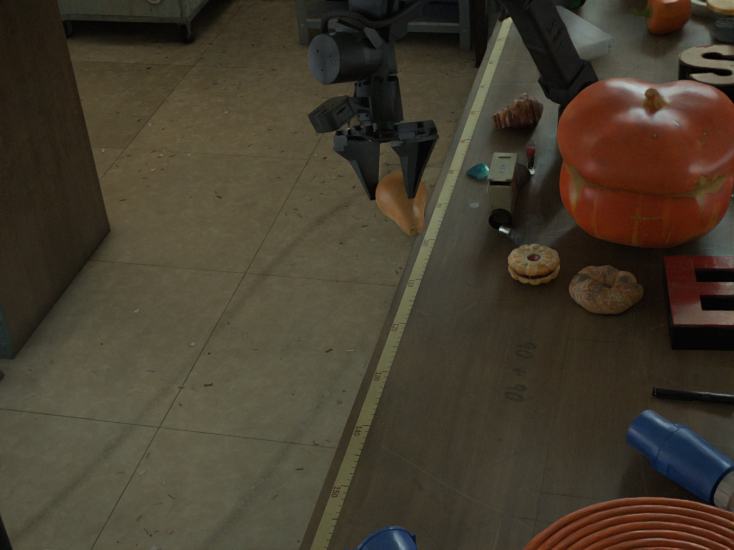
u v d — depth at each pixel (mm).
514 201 1739
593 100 1606
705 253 1637
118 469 2534
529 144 1839
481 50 3976
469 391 1436
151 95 4014
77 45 4405
